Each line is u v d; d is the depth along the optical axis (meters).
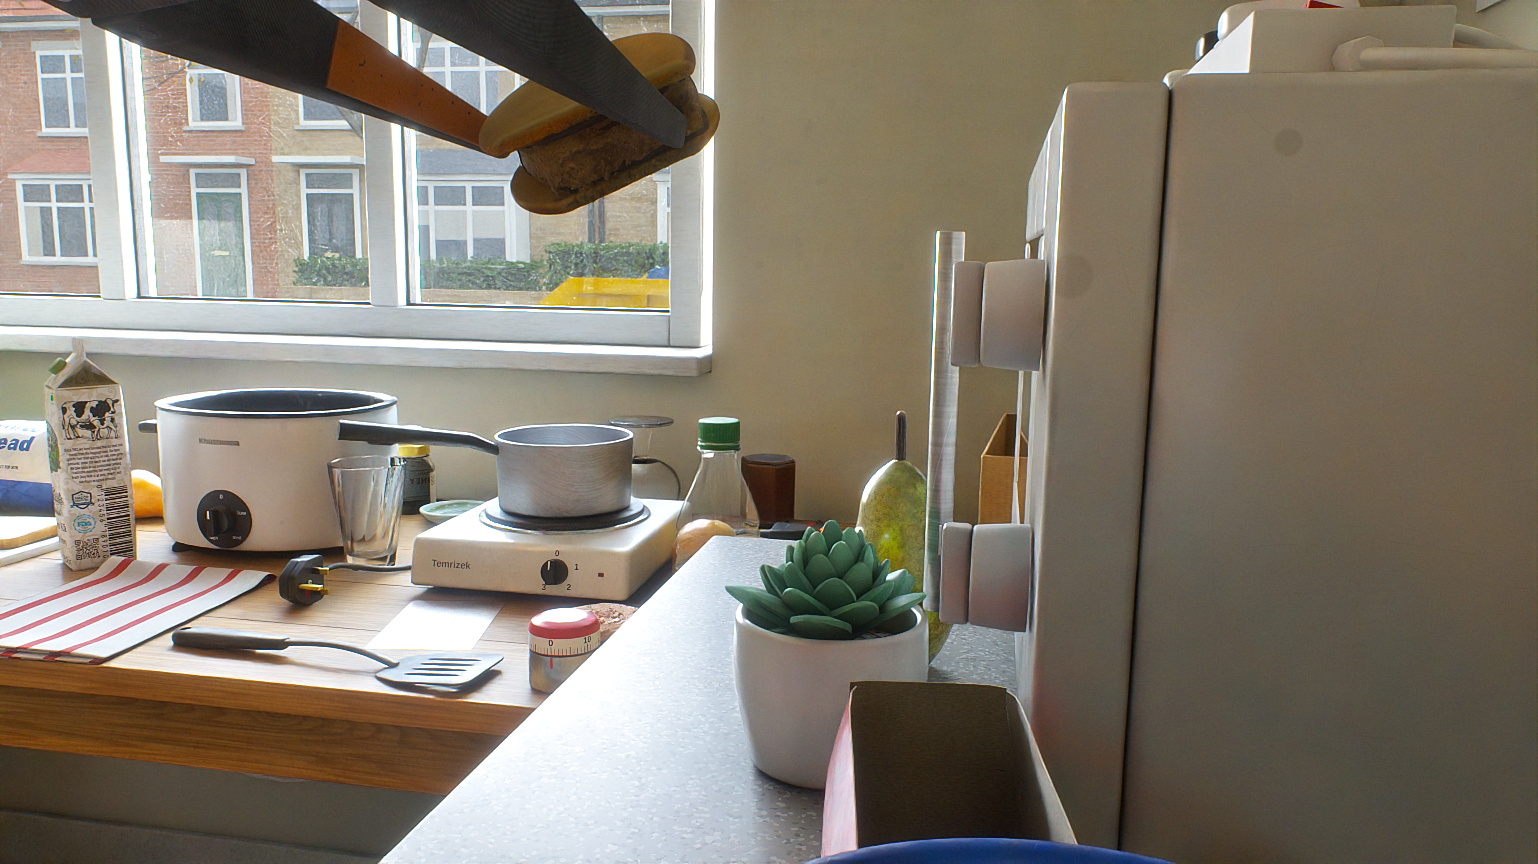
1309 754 0.361
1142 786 0.373
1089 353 0.357
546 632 0.972
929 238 1.592
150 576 1.281
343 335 1.853
